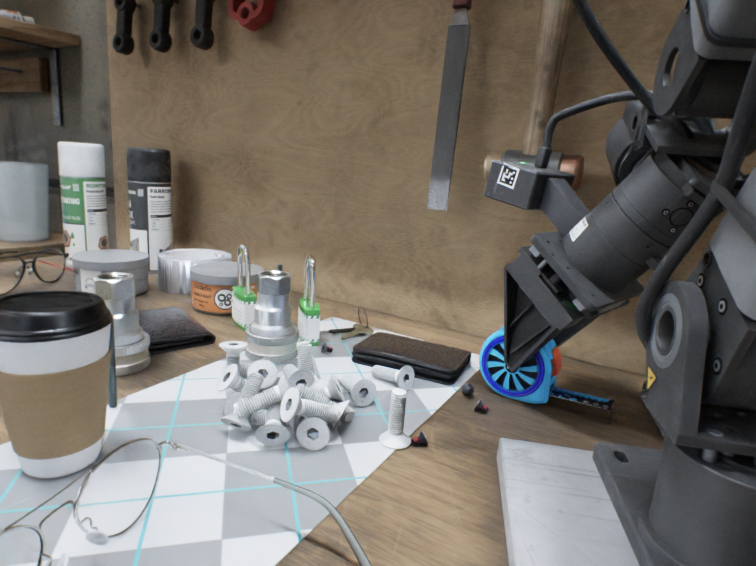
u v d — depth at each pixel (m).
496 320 0.609
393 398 0.359
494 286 0.603
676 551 0.230
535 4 0.529
